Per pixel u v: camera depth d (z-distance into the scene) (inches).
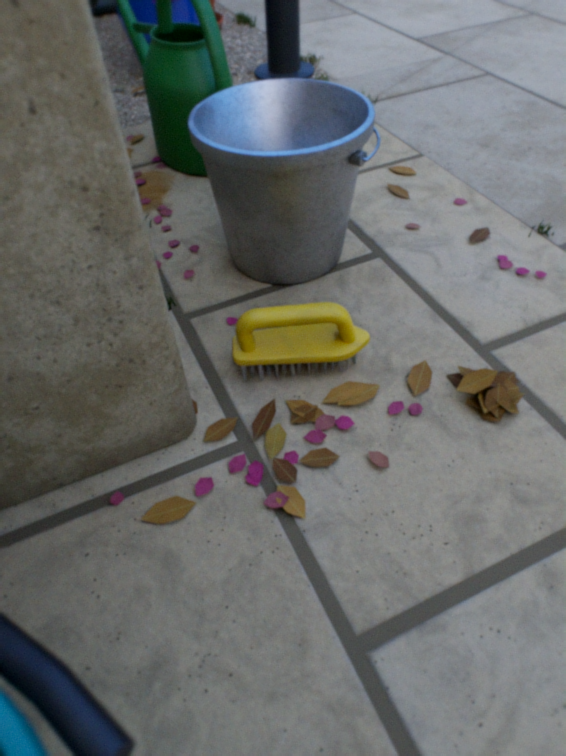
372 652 17.09
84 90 12.61
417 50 54.62
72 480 21.57
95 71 12.63
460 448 22.15
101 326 17.21
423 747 15.35
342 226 28.55
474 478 21.18
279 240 27.20
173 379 20.29
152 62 35.48
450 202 34.82
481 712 15.86
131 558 19.59
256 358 24.14
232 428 23.15
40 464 20.21
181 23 36.81
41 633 17.97
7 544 20.28
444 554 19.18
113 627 17.99
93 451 20.95
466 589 18.35
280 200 25.22
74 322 16.69
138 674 16.99
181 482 21.66
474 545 19.36
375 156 39.68
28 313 15.82
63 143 13.15
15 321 15.81
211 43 31.71
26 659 9.12
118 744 8.27
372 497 20.83
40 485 20.98
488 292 28.63
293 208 25.63
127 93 50.63
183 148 37.49
